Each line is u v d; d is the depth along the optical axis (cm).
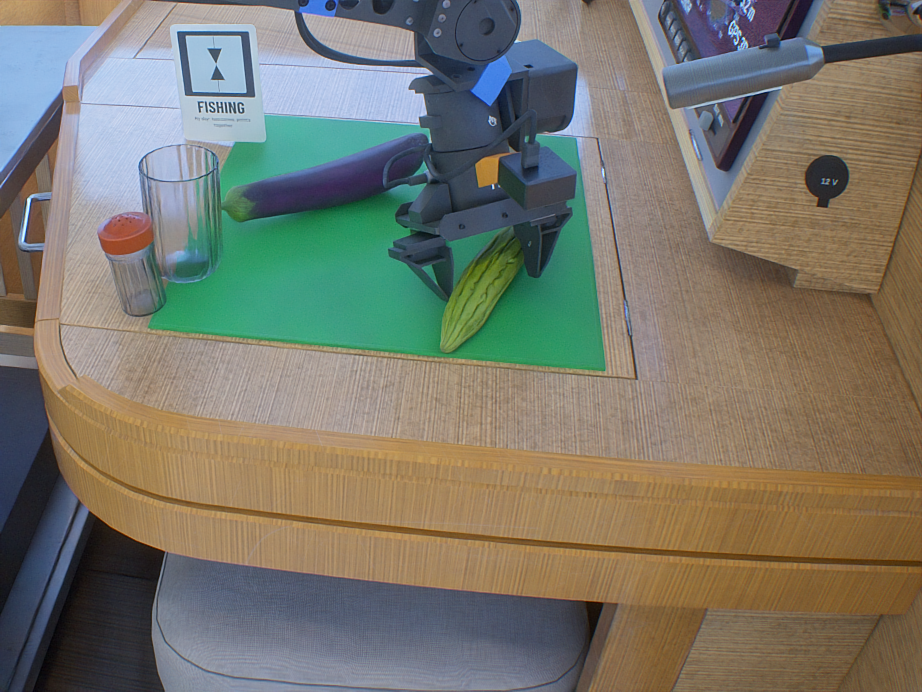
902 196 77.3
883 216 78.6
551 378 77.6
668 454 70.0
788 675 78.3
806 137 76.7
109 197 102.3
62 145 112.1
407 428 73.6
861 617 73.2
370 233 94.8
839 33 71.6
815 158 77.4
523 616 93.9
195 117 110.5
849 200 78.6
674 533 67.8
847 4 70.2
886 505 63.1
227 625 94.0
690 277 88.1
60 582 142.3
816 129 76.1
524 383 77.2
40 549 146.1
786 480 64.4
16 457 147.8
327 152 108.2
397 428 73.7
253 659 91.4
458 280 83.8
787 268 88.4
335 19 142.0
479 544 71.9
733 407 73.7
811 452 69.1
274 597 96.4
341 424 74.2
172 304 86.4
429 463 68.4
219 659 91.7
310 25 140.2
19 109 125.7
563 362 78.6
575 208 97.7
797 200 79.7
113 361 80.9
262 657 91.4
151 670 145.5
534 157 71.7
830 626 74.3
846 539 65.3
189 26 104.9
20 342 212.2
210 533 76.3
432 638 92.4
